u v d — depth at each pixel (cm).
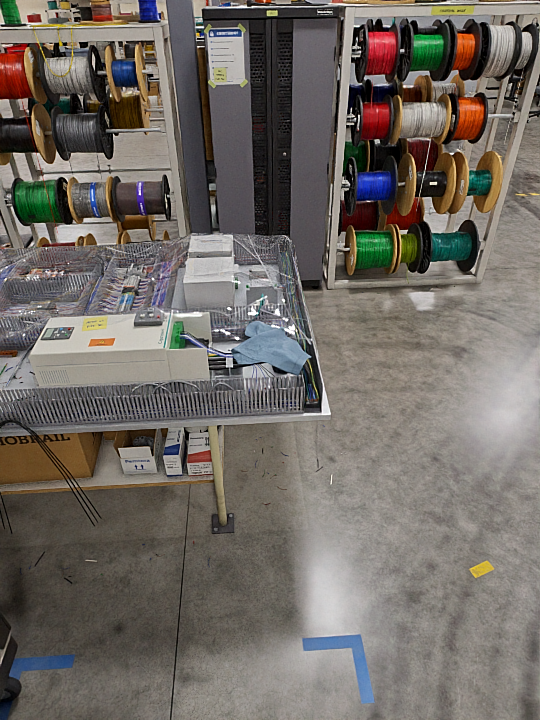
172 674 156.7
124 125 350.4
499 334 308.1
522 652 160.5
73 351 145.8
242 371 158.2
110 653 161.9
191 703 150.2
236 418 149.8
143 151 677.2
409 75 707.4
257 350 157.5
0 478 184.7
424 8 258.7
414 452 230.5
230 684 154.2
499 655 159.9
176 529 199.0
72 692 153.0
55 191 312.1
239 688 153.3
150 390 155.4
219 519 197.5
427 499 209.1
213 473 180.9
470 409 253.5
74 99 347.6
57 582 181.7
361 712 147.8
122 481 187.6
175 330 160.3
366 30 258.4
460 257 340.7
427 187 310.6
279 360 152.3
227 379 148.6
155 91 904.1
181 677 156.0
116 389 154.3
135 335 152.2
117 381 152.7
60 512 206.3
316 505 207.4
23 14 1175.6
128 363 148.9
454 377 274.6
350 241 336.8
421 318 324.2
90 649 163.0
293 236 328.5
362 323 320.3
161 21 313.3
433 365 283.6
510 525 198.5
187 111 294.6
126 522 202.0
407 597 175.5
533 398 259.7
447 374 276.8
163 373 151.9
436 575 182.0
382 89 334.7
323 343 302.7
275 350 154.9
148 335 152.1
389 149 358.7
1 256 220.5
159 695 152.0
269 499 210.2
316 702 150.0
